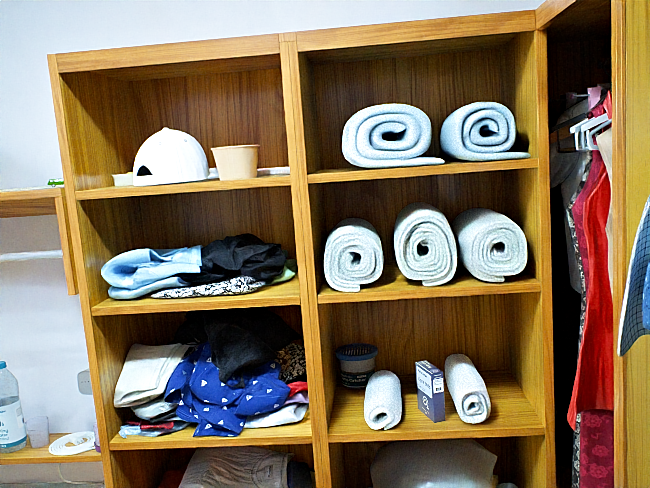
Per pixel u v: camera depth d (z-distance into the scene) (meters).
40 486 1.994
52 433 1.965
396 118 1.378
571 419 1.328
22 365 1.939
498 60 1.685
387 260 1.791
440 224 1.418
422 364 1.546
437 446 1.689
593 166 1.333
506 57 1.592
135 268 1.556
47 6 1.764
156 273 1.475
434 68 1.700
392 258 1.789
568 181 1.490
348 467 1.898
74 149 1.442
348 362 1.737
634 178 0.893
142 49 1.367
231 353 1.596
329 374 1.616
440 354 1.822
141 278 1.482
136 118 1.783
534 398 1.519
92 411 1.945
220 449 1.840
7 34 1.784
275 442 1.489
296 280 1.613
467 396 1.458
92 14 1.758
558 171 1.477
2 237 1.879
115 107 1.688
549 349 1.402
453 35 1.314
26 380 1.946
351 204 1.774
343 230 1.462
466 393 1.450
